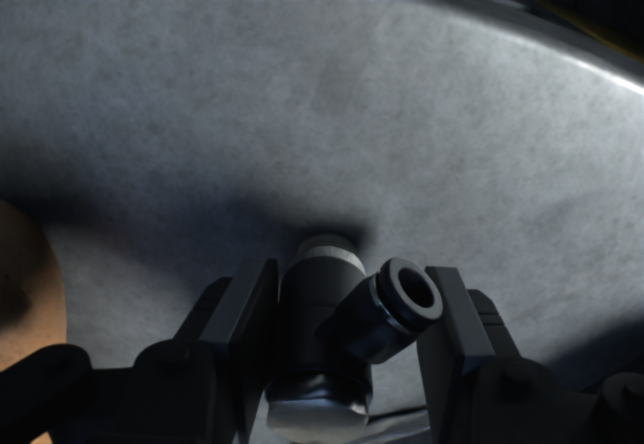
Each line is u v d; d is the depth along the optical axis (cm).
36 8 8.2
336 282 10.0
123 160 10.7
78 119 10.0
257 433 18.7
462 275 12.5
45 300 10.0
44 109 9.9
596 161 10.2
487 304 9.0
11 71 9.1
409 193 11.0
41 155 10.7
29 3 8.1
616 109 9.3
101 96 9.7
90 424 5.4
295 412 8.1
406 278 8.4
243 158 10.6
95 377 6.2
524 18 10.0
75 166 10.9
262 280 8.9
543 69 8.9
